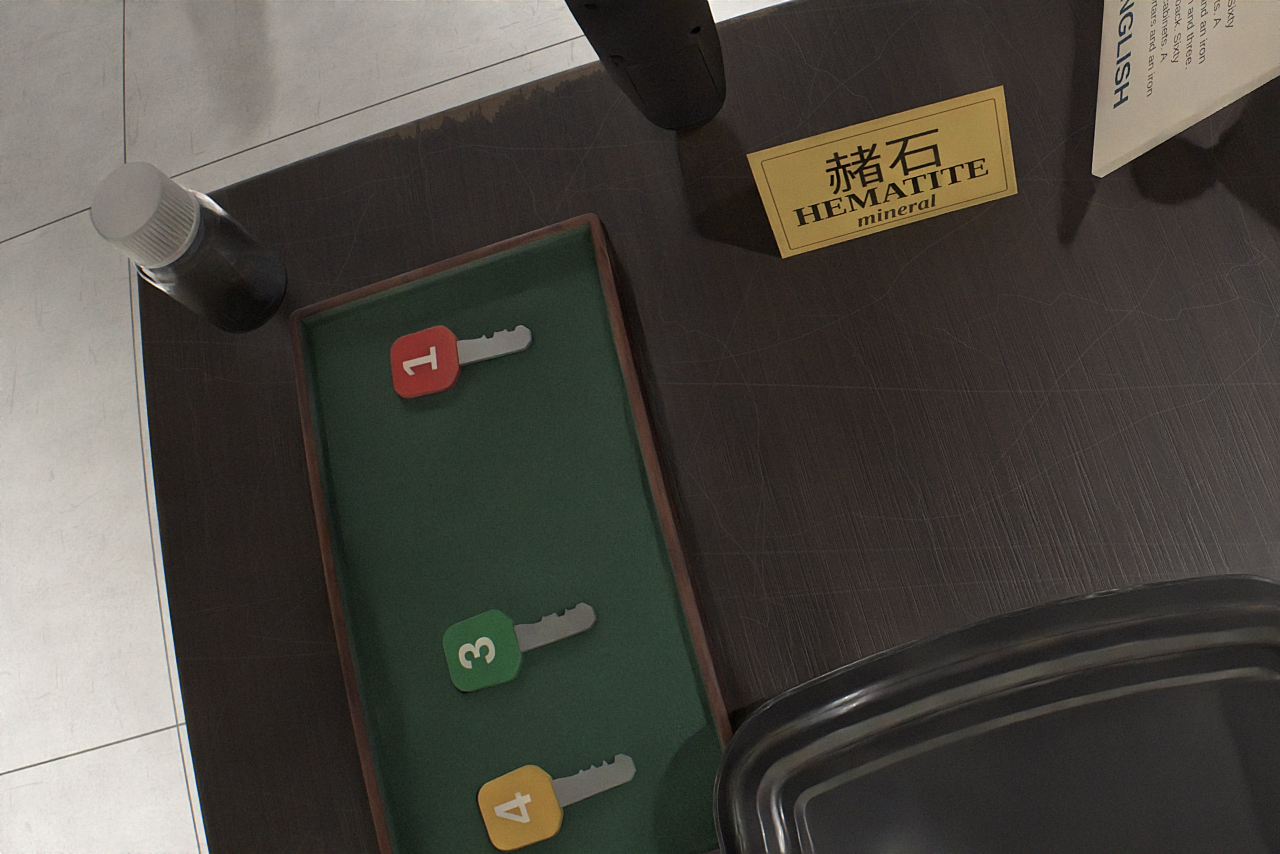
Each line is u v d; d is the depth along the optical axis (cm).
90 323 126.5
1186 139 47.4
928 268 45.5
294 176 46.7
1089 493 42.5
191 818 107.8
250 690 39.5
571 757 38.6
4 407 122.7
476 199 46.4
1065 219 46.2
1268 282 45.3
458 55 138.9
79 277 128.6
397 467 42.0
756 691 40.0
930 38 49.0
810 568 41.5
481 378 43.3
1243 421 43.5
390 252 45.6
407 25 140.4
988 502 42.4
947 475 42.7
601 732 38.9
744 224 46.0
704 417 43.4
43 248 129.9
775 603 41.1
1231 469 42.8
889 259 45.6
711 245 45.7
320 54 139.1
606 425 42.7
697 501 42.3
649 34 39.8
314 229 45.9
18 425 122.0
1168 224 46.1
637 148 47.2
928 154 43.8
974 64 48.5
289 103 136.7
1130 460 42.9
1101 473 42.8
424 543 41.1
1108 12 48.8
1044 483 42.6
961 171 44.9
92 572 116.4
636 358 43.7
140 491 119.7
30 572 116.1
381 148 47.2
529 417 42.8
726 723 38.5
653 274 45.3
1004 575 41.5
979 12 49.4
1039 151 47.2
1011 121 47.6
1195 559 41.7
